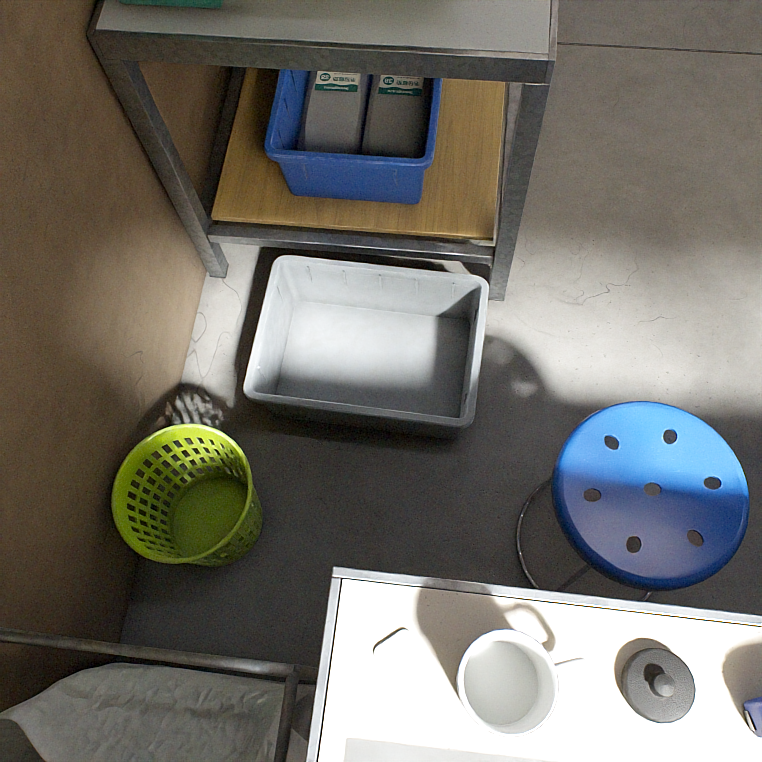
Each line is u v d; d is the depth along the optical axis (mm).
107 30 1174
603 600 791
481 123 1756
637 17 2121
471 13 1150
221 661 928
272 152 1539
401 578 808
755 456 1632
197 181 1743
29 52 1045
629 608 786
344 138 1704
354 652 782
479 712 751
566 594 795
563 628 781
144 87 1303
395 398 1714
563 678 763
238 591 1572
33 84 1062
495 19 1144
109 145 1302
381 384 1729
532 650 722
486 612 791
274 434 1700
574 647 774
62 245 1178
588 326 1767
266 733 1014
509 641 764
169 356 1669
